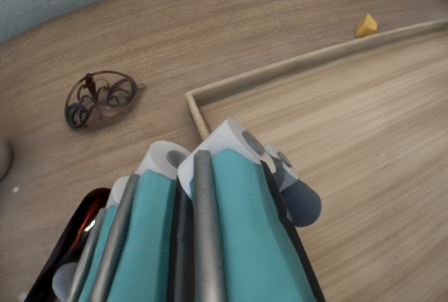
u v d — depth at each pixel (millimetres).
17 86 271
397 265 144
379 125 200
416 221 157
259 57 260
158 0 340
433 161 179
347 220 163
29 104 252
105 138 219
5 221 182
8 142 216
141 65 266
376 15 295
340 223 162
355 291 139
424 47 251
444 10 308
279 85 229
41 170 206
